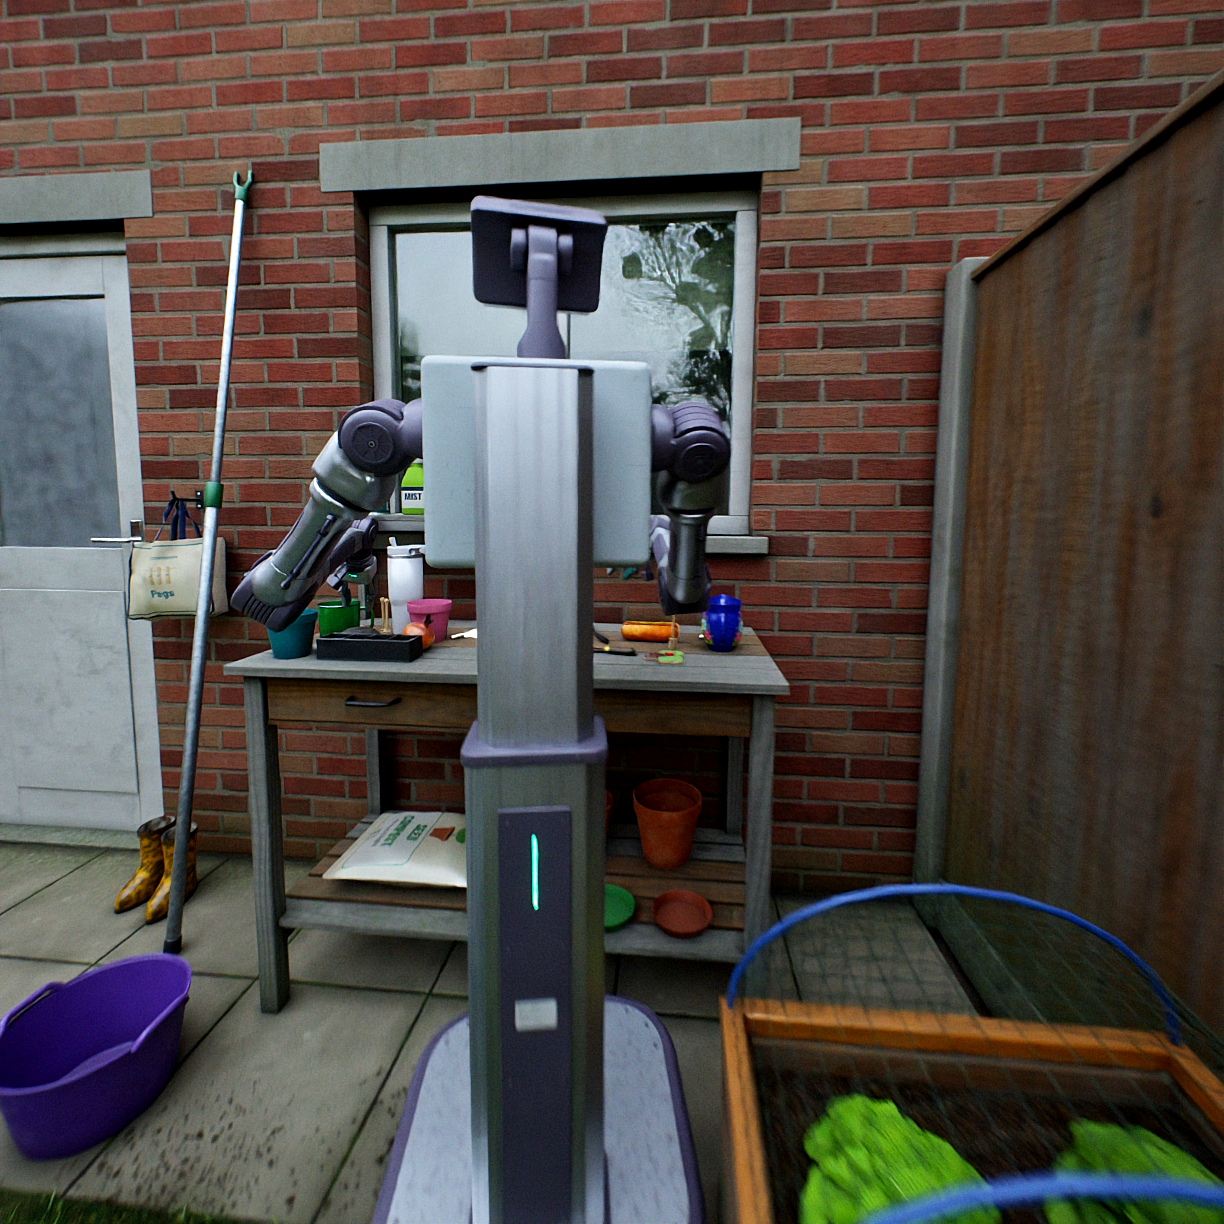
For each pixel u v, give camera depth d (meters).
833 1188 0.617
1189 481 0.839
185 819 1.492
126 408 1.877
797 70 1.520
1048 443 1.147
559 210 0.773
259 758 1.244
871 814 1.674
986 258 1.426
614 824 1.696
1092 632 1.017
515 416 0.593
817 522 1.616
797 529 1.623
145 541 1.813
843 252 1.548
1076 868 1.050
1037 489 1.176
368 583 1.239
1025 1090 0.746
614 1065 0.920
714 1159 1.013
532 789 0.614
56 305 2.280
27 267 1.866
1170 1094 0.729
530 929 0.625
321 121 1.648
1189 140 0.841
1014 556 1.256
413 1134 0.817
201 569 1.550
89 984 1.197
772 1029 0.776
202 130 1.682
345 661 1.241
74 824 2.032
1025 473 1.224
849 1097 0.738
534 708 0.622
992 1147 0.680
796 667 1.657
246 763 1.848
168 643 1.837
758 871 1.162
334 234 1.672
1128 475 0.948
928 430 1.567
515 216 0.746
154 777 1.986
